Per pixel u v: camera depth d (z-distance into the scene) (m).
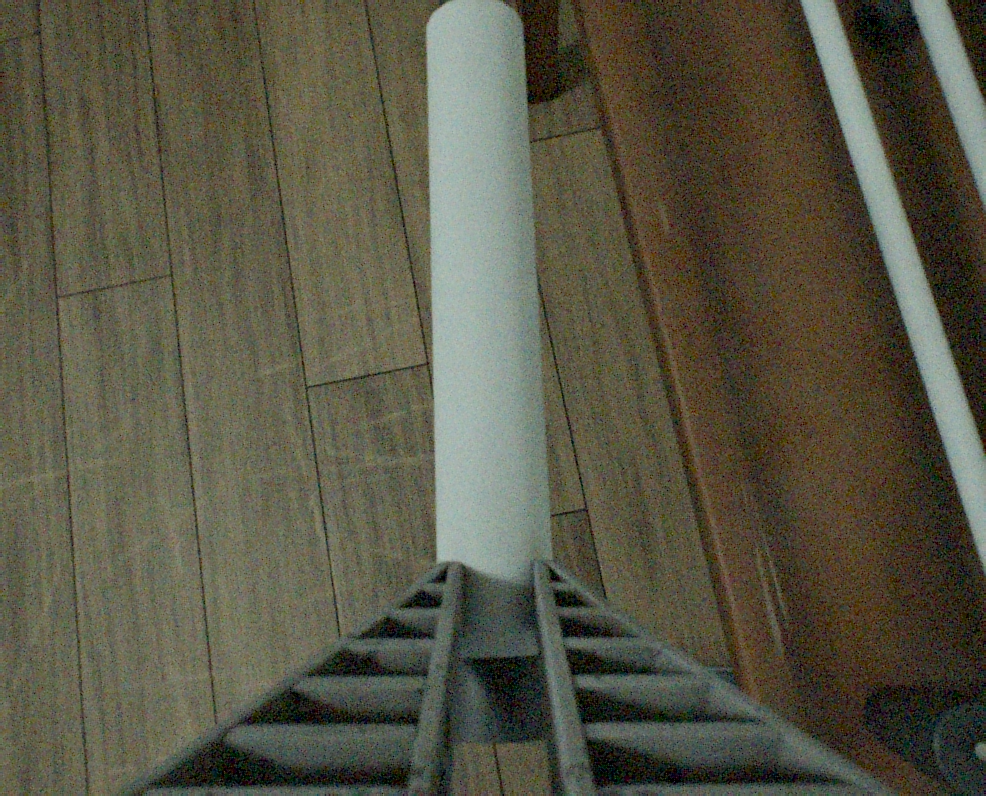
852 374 0.372
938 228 0.385
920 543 0.353
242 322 1.193
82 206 1.255
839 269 0.383
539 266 1.181
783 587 0.353
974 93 0.322
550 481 1.110
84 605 1.116
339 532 1.114
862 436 0.365
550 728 0.102
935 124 0.396
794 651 0.347
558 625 0.114
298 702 0.096
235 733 0.085
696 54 0.414
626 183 0.402
